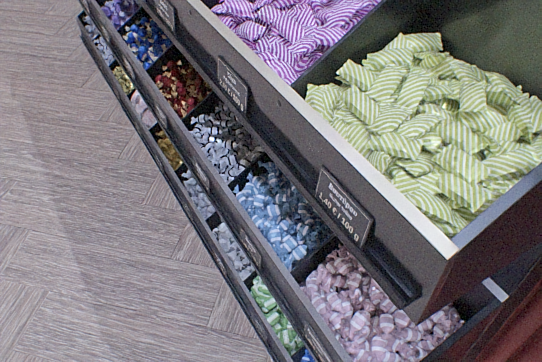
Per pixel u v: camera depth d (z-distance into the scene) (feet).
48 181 4.986
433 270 1.066
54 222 4.610
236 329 3.801
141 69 3.476
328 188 1.351
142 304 3.981
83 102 5.880
